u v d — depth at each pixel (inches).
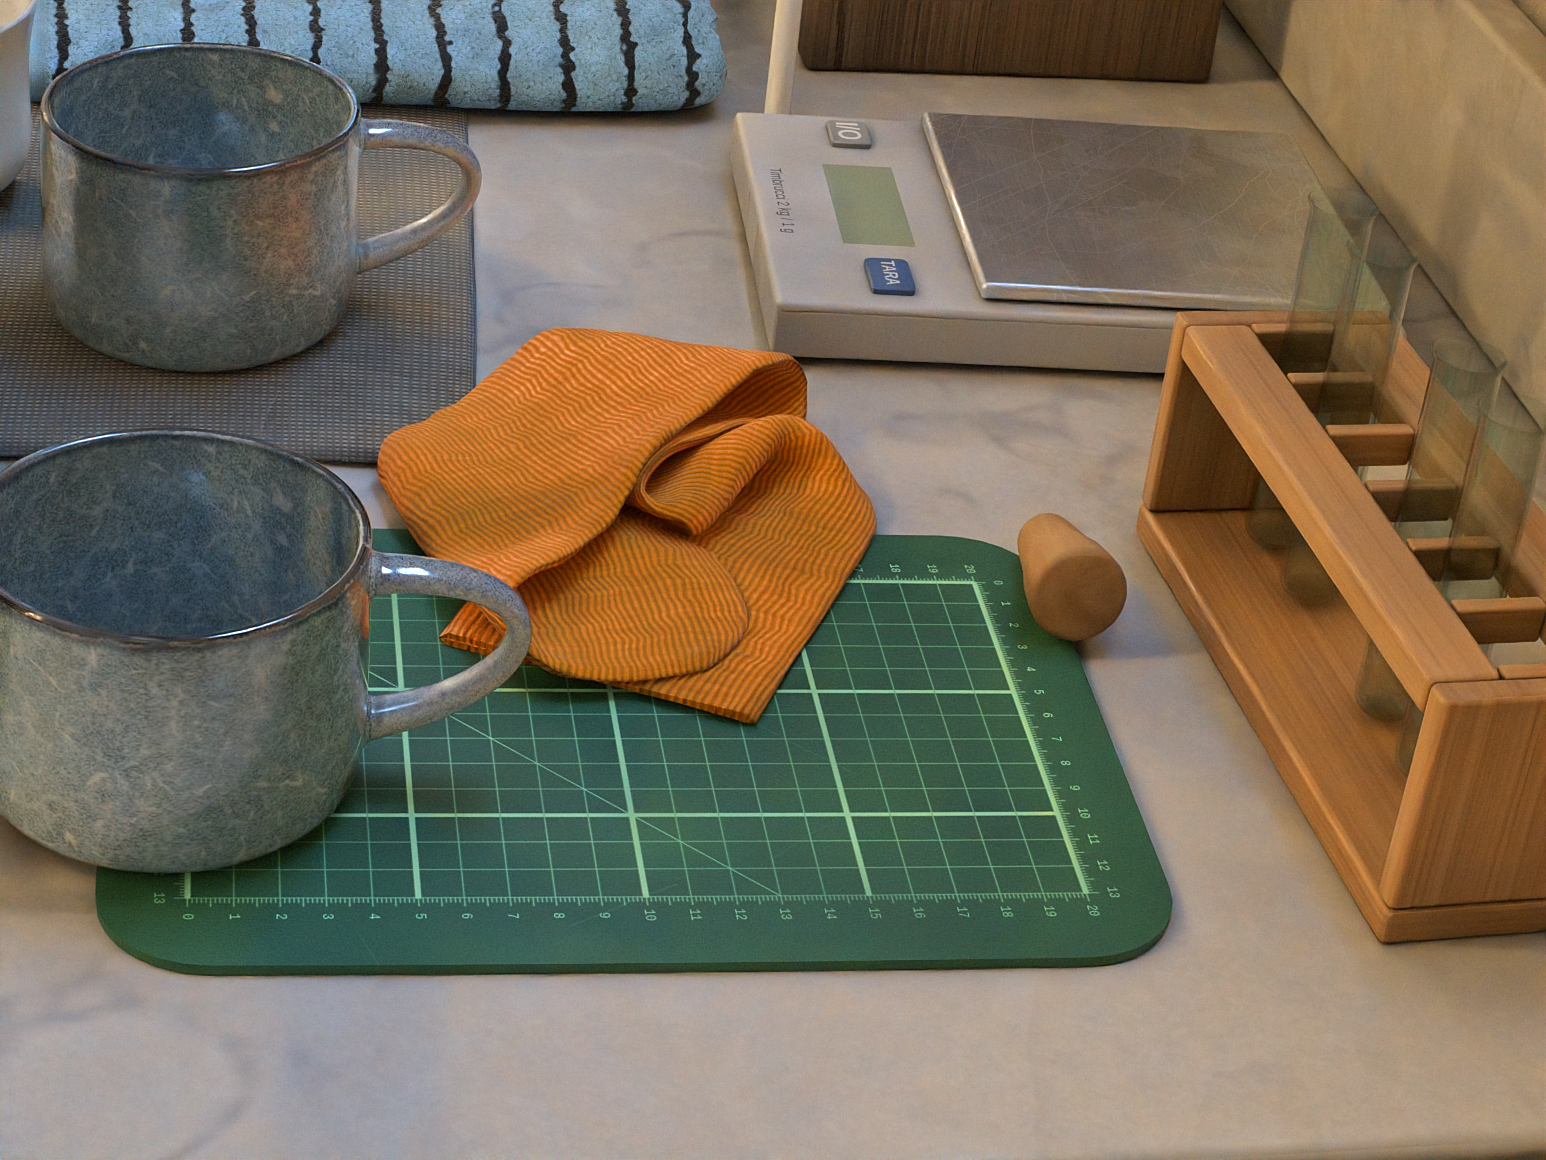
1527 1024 27.10
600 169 39.87
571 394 33.48
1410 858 27.31
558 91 40.57
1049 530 31.64
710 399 32.83
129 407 33.41
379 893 26.85
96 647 25.25
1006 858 28.21
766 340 36.38
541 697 29.59
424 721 27.85
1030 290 35.93
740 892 27.39
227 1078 24.82
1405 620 27.43
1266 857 28.81
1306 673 30.80
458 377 34.76
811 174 38.42
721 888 27.41
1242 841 28.99
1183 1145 25.34
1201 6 43.70
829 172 38.49
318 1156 24.19
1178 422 32.55
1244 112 43.70
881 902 27.48
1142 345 36.21
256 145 36.05
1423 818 27.09
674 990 26.35
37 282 35.60
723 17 44.63
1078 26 43.56
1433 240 39.44
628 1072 25.41
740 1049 25.80
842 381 35.73
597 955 26.45
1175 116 43.30
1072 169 38.79
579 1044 25.64
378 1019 25.63
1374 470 35.28
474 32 40.48
